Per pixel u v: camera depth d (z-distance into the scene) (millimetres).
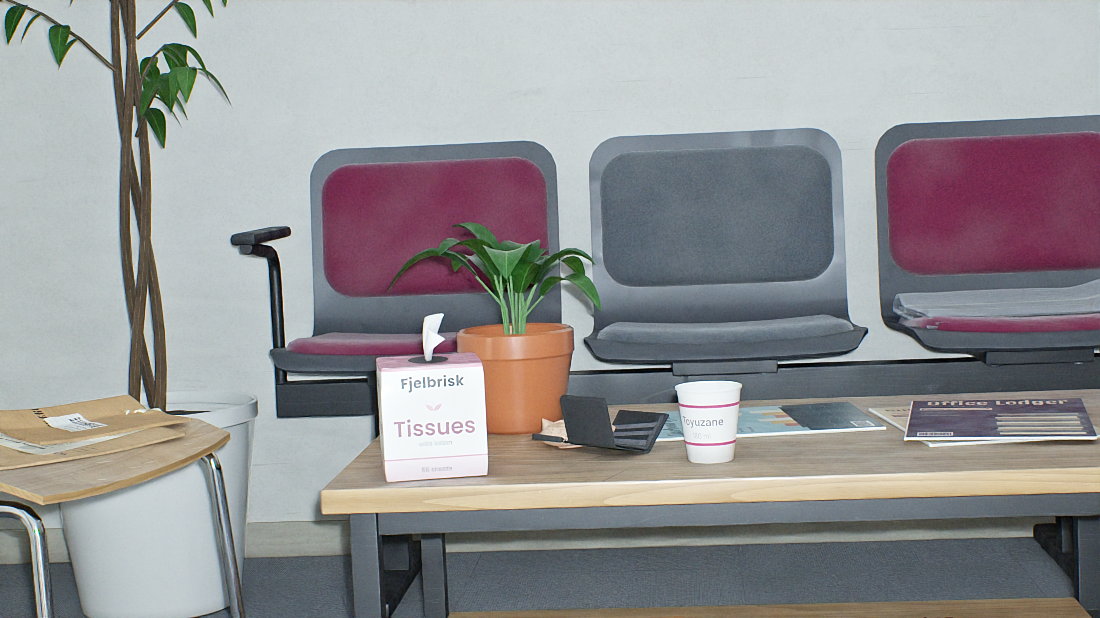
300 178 3430
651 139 3291
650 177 3268
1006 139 3228
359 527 1909
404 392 1900
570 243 3402
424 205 3304
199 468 2996
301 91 3414
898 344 3374
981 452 1929
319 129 3418
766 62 3343
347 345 2943
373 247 3306
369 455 2087
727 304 3275
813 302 3254
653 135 3291
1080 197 3205
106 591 3018
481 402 1912
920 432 2020
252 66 3416
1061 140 3213
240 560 3128
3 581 3387
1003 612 2282
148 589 3003
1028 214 3215
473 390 1910
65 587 3316
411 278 3304
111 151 3453
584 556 3381
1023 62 3308
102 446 2085
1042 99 3311
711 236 3260
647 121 3370
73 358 3497
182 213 3454
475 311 3312
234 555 2249
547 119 3384
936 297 3104
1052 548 3132
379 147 3332
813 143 3262
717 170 3262
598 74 3368
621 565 3295
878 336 3375
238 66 3418
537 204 3280
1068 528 3063
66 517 3044
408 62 3393
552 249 3293
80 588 3069
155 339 3109
